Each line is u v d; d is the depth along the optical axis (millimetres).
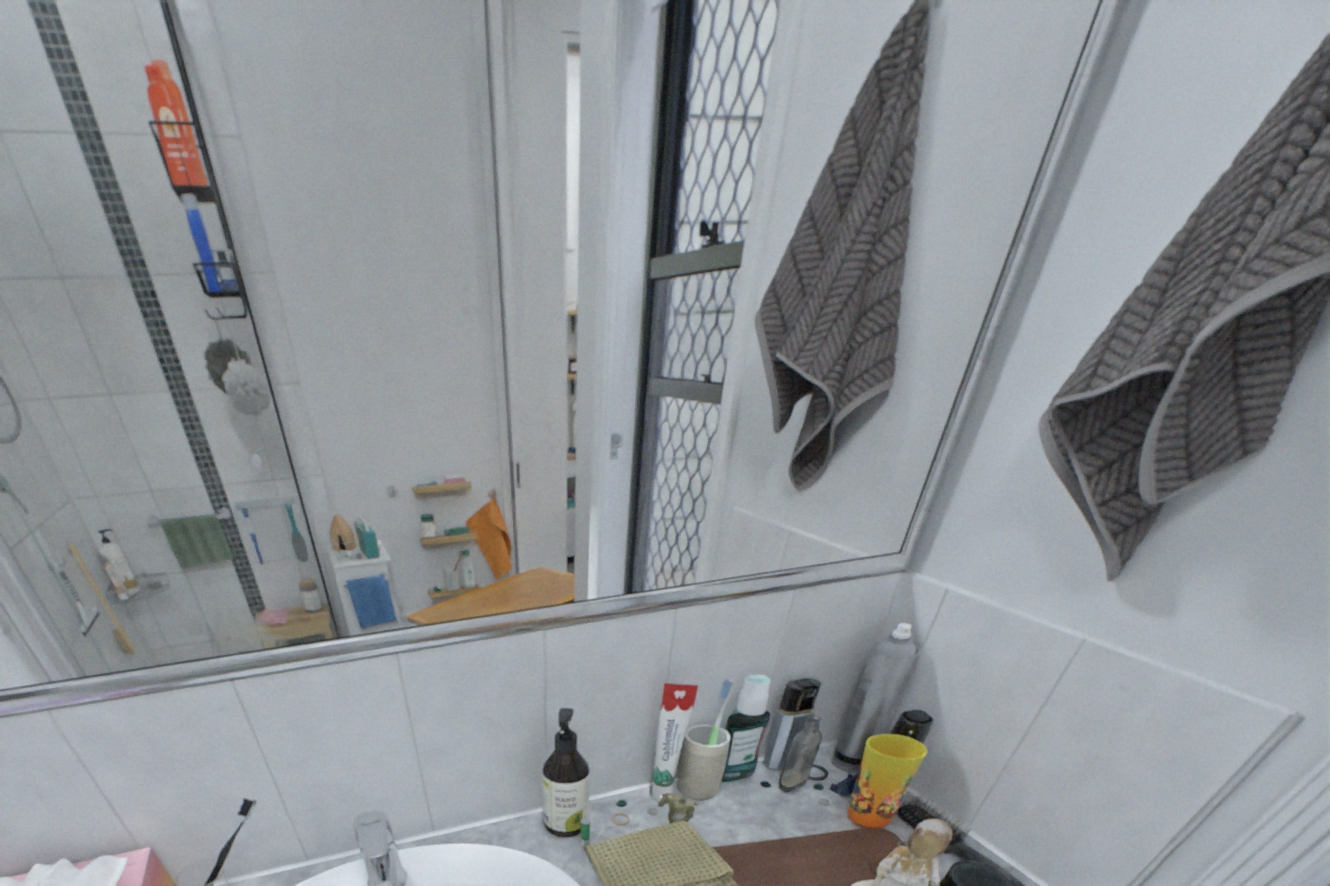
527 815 978
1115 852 728
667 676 896
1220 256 485
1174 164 552
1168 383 561
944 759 918
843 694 1038
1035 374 693
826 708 1048
